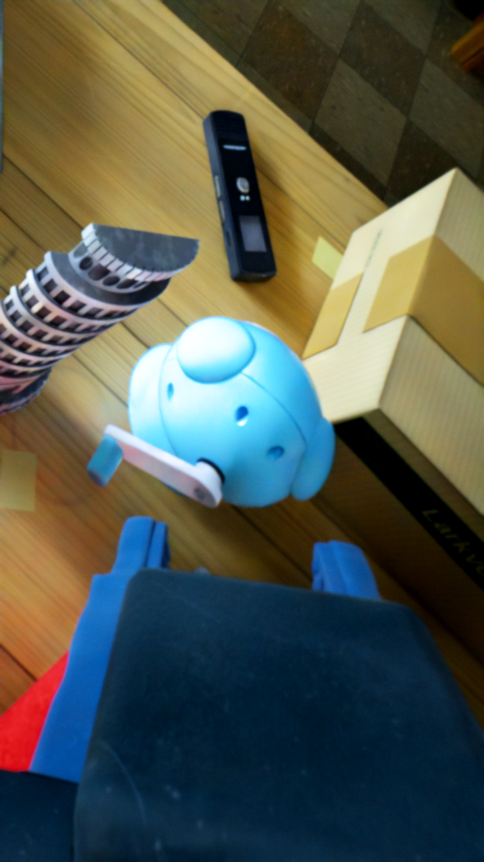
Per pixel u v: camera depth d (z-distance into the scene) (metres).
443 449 0.317
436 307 0.347
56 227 0.398
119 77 0.454
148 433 0.347
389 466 0.332
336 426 0.342
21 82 0.429
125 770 0.050
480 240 0.376
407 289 0.355
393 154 1.804
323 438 0.286
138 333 0.388
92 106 0.438
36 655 0.312
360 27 1.959
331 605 0.072
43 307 0.243
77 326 0.250
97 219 0.408
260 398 0.283
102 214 0.410
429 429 0.319
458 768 0.051
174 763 0.051
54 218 0.400
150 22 0.481
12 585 0.320
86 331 0.254
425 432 0.318
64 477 0.346
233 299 0.415
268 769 0.051
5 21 0.443
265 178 0.459
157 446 0.343
